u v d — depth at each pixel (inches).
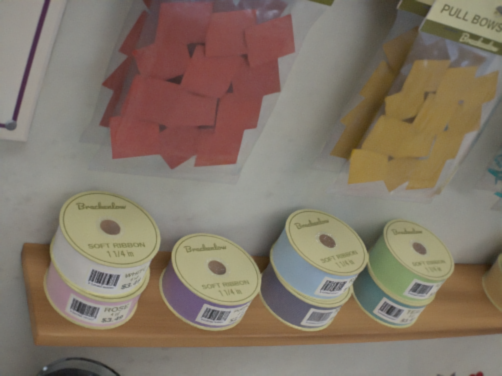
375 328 26.72
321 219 25.75
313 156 24.61
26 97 18.92
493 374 43.52
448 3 17.81
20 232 22.92
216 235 25.05
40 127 20.35
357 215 27.57
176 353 30.42
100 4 18.25
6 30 17.33
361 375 37.19
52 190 22.13
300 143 24.00
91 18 18.45
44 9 17.29
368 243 29.06
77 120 20.61
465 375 41.97
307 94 22.60
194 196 24.22
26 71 18.36
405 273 25.82
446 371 40.53
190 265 23.46
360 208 27.34
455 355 39.37
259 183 24.73
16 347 26.99
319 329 25.49
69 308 21.30
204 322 23.30
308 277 24.08
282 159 24.26
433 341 37.14
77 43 18.84
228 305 22.85
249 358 32.46
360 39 21.68
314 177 25.35
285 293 24.66
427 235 27.71
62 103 20.03
